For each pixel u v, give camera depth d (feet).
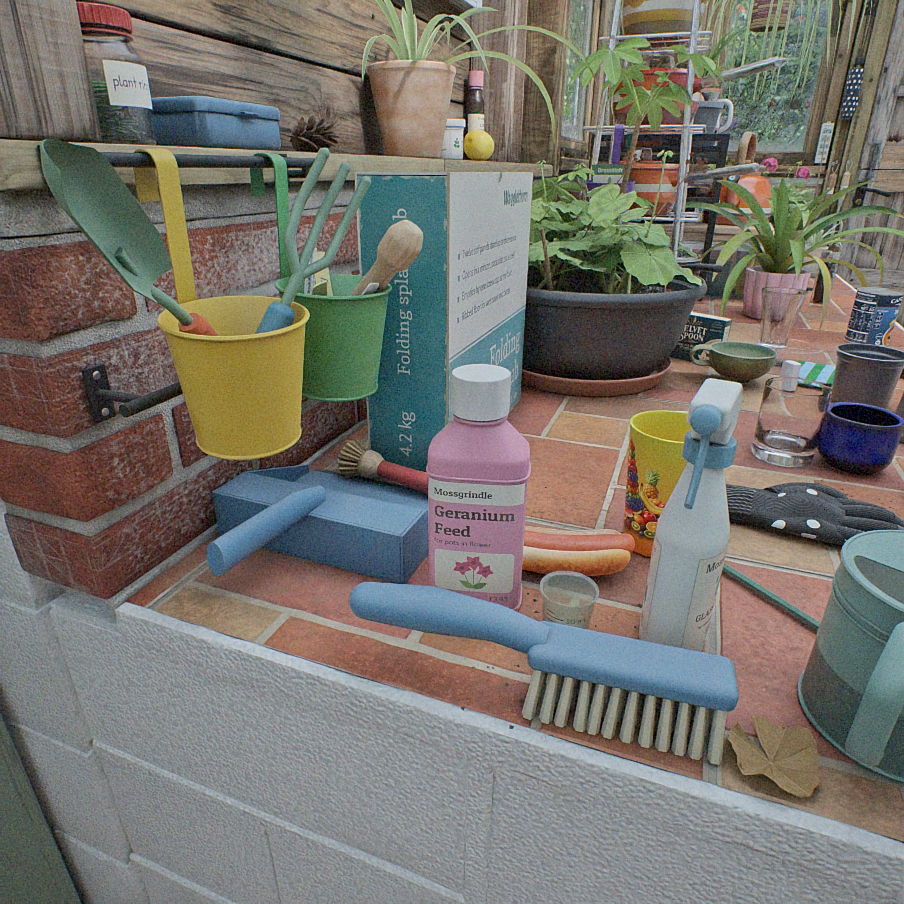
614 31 4.153
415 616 1.376
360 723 1.570
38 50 1.328
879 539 1.342
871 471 2.445
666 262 3.072
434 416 2.307
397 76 2.960
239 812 1.958
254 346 1.406
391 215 2.065
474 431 1.480
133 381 1.676
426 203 2.006
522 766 1.359
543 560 1.804
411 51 3.001
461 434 1.491
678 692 1.228
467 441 1.486
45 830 2.428
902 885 1.114
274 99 2.551
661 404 3.246
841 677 1.267
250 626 1.652
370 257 2.152
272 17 2.463
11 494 1.683
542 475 2.482
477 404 1.443
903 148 9.066
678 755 1.289
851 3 8.603
